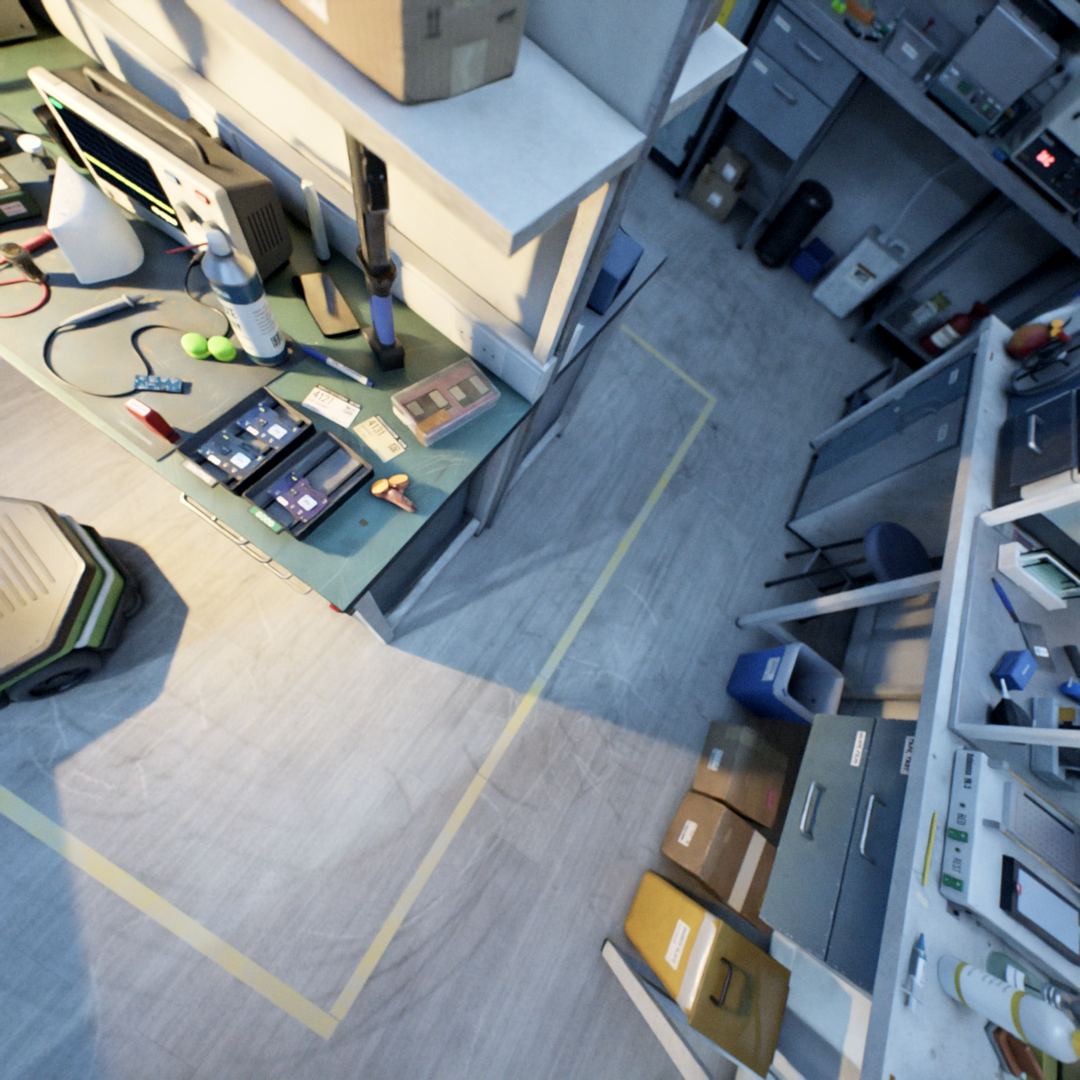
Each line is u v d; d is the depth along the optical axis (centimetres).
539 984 113.9
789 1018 119.0
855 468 171.5
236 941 99.6
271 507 60.2
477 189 33.8
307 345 70.4
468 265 69.7
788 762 157.1
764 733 158.1
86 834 98.1
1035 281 235.3
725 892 115.4
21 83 70.4
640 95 42.2
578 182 38.0
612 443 181.5
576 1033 112.8
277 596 125.4
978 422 122.7
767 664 146.1
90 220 58.4
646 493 178.2
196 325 65.7
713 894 125.0
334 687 122.1
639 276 98.6
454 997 107.9
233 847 104.8
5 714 100.5
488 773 126.6
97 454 123.5
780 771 135.3
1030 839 71.5
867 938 71.3
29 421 121.2
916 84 184.5
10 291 59.4
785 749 158.5
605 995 117.4
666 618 161.6
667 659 156.2
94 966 92.0
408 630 133.0
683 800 140.2
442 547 140.8
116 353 60.9
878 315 246.5
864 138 233.4
